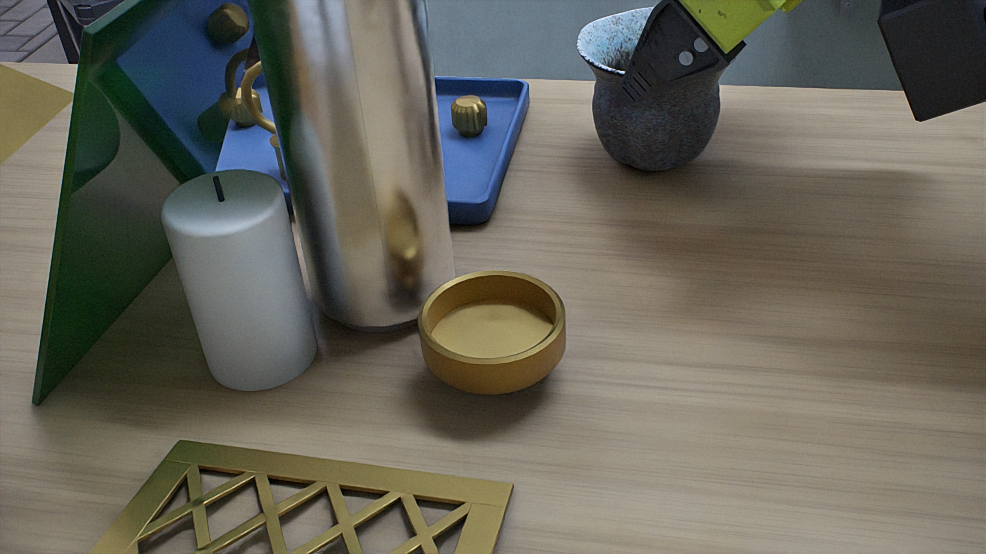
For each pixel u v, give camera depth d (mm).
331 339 374
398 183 333
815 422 326
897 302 372
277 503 311
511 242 418
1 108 513
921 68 366
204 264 319
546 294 345
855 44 1654
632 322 372
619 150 448
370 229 339
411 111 322
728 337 362
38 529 308
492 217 434
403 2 302
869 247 401
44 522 310
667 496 305
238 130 504
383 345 369
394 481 311
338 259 349
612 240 415
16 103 522
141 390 357
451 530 299
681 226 420
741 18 330
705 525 295
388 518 304
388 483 310
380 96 312
